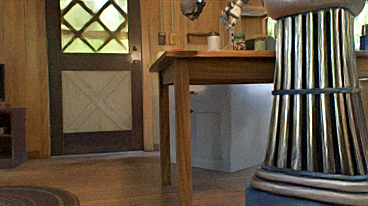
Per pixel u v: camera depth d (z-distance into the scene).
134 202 1.699
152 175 2.298
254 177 1.402
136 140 3.382
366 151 1.283
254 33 3.644
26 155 3.122
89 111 3.294
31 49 3.179
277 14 1.350
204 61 1.474
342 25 1.253
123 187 2.003
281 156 1.332
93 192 1.919
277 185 1.296
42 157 3.186
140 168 2.549
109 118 3.340
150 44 3.410
